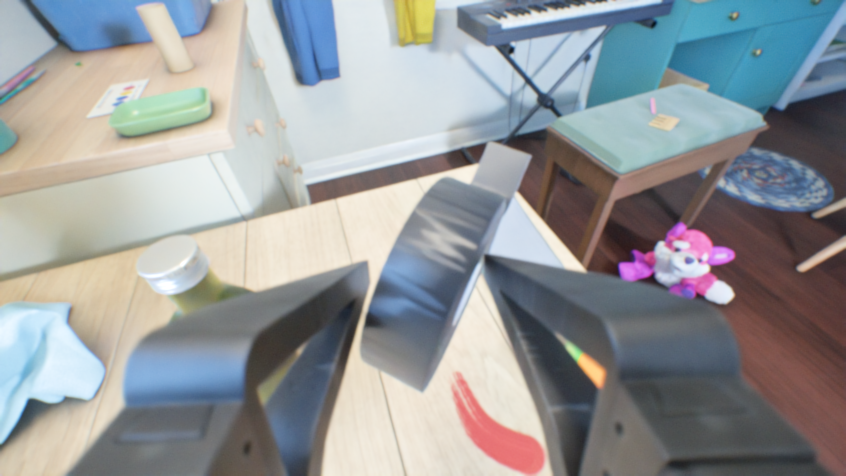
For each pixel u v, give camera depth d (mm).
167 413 54
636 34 1681
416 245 111
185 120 486
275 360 64
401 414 322
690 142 1057
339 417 323
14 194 449
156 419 53
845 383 1013
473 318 388
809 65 1955
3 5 714
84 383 342
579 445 80
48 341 342
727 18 1510
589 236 1221
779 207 1528
